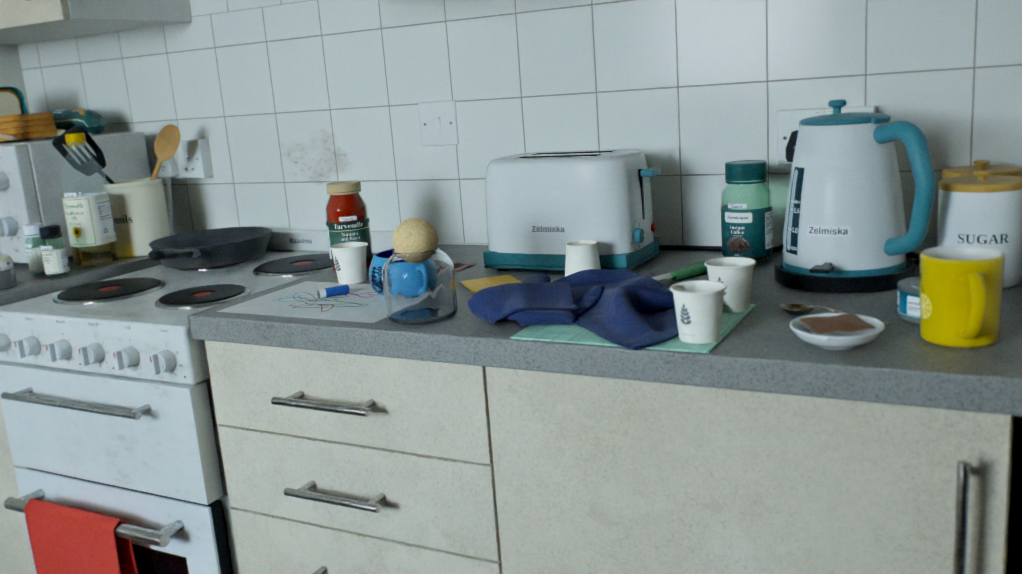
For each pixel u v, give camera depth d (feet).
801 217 4.138
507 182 4.886
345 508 4.453
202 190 7.014
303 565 4.685
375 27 5.953
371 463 4.306
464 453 4.034
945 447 3.074
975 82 4.431
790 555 3.423
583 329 3.751
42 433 5.326
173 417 4.747
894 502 3.196
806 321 3.367
